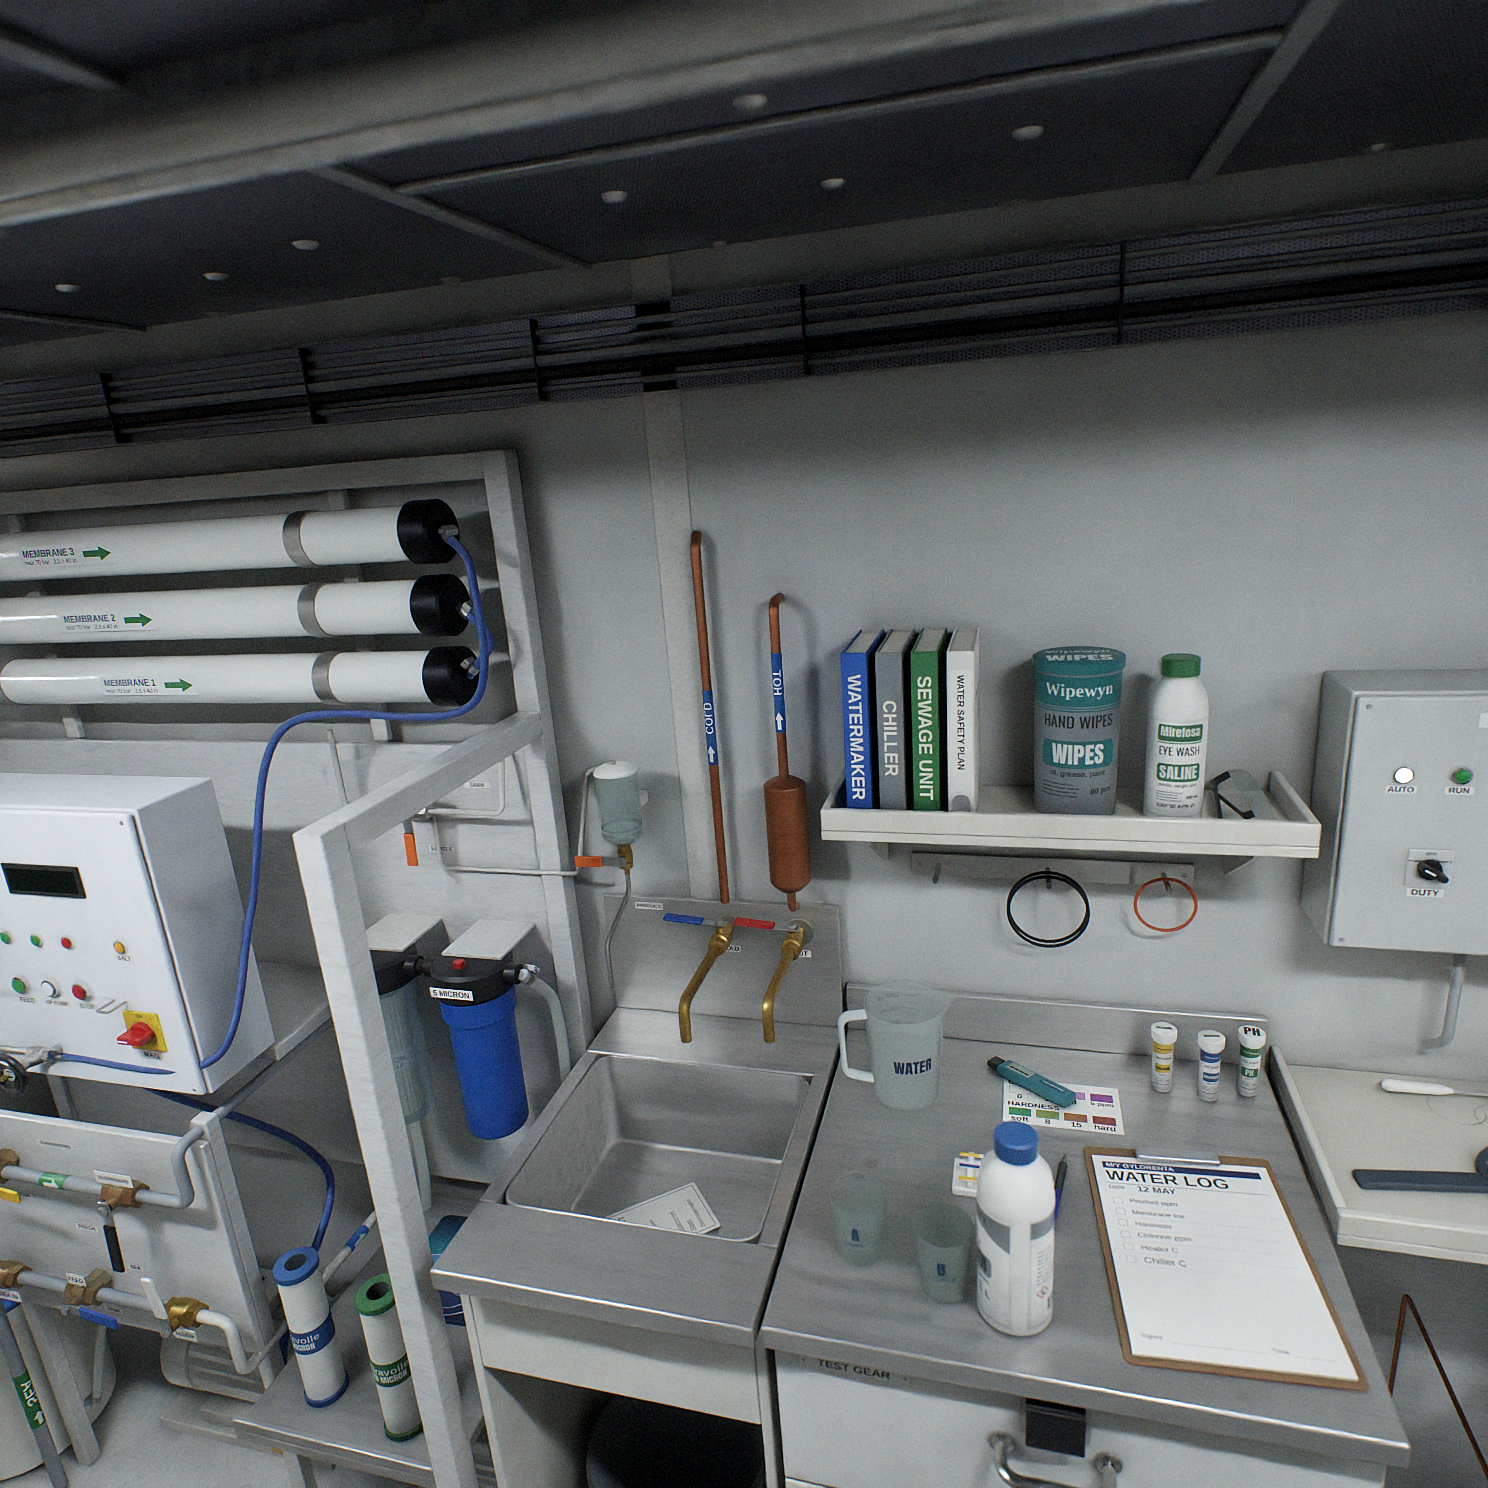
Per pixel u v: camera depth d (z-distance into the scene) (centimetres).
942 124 88.2
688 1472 166.6
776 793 143.5
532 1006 172.1
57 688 166.7
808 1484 115.2
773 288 130.5
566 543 149.9
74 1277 154.8
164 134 51.3
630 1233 120.7
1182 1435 98.4
